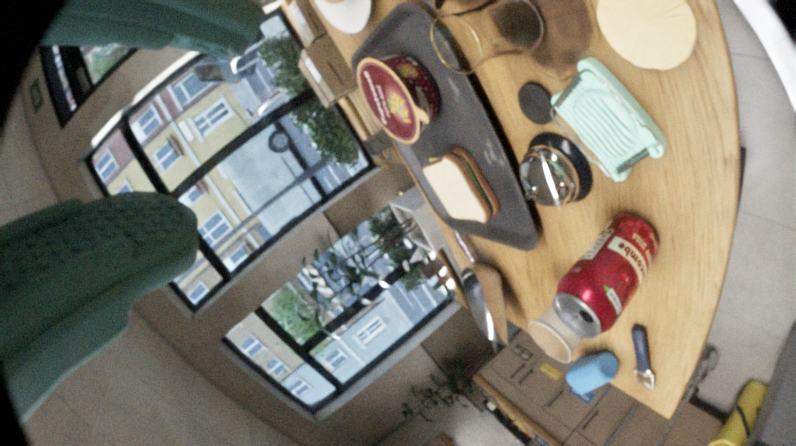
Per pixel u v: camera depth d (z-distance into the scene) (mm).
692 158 170
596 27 168
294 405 2514
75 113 988
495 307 589
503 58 270
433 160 505
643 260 233
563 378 2130
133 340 1385
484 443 2532
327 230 2190
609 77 185
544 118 278
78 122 1029
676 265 244
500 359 2572
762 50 304
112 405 877
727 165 142
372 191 2270
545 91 255
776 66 76
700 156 162
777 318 659
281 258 2081
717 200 166
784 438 308
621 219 259
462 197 474
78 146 1084
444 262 2660
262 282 2055
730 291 912
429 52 343
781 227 544
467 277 676
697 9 89
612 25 148
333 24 424
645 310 322
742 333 901
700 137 153
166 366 1581
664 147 182
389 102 407
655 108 175
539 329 441
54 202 1012
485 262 661
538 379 2239
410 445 2861
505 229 496
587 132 229
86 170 1230
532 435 2147
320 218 2142
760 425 493
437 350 3019
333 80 1562
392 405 2961
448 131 442
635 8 123
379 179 2269
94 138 1151
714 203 170
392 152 2032
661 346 323
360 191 2227
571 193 290
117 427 815
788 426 322
